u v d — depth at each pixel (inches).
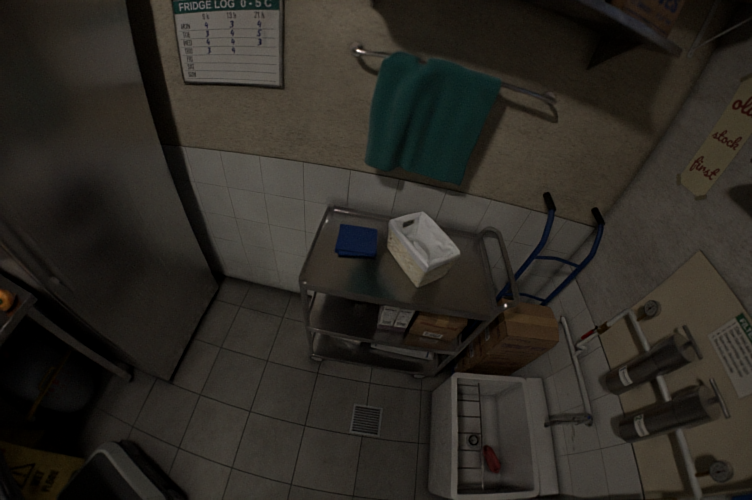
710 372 17.24
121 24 21.62
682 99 24.20
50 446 28.83
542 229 44.68
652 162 30.65
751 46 13.50
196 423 42.32
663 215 28.24
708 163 21.31
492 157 37.25
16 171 15.20
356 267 37.77
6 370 22.45
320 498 37.38
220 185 47.07
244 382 50.64
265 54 30.09
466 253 43.02
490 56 27.75
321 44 29.32
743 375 13.59
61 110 18.45
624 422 23.14
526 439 39.21
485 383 48.06
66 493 20.71
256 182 45.70
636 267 32.04
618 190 36.56
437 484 37.21
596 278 40.34
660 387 20.85
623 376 25.59
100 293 28.42
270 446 42.64
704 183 21.93
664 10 13.49
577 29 23.07
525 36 25.21
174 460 36.29
